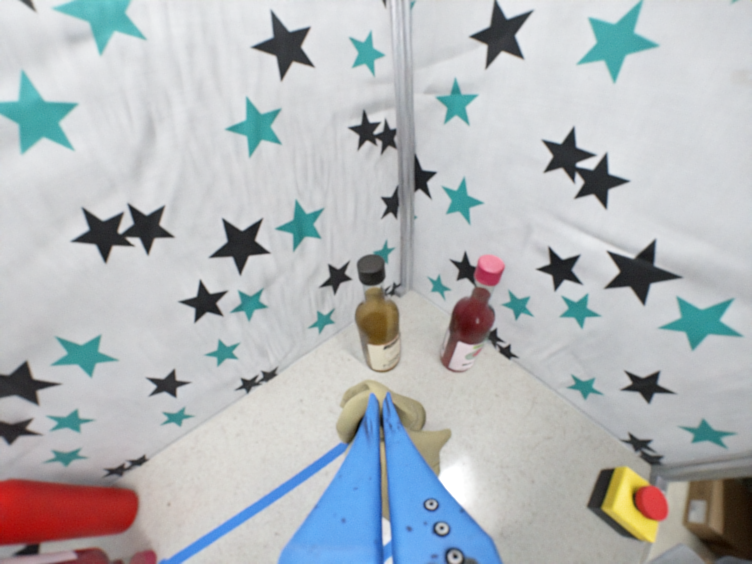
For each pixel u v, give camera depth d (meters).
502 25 0.139
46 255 0.108
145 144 0.132
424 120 0.278
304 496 0.258
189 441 0.308
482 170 0.259
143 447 0.256
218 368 0.306
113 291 0.163
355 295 0.446
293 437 0.325
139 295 0.185
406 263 0.473
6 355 0.101
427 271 0.464
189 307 0.235
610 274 0.188
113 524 0.170
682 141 0.093
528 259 0.272
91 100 0.090
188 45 0.112
